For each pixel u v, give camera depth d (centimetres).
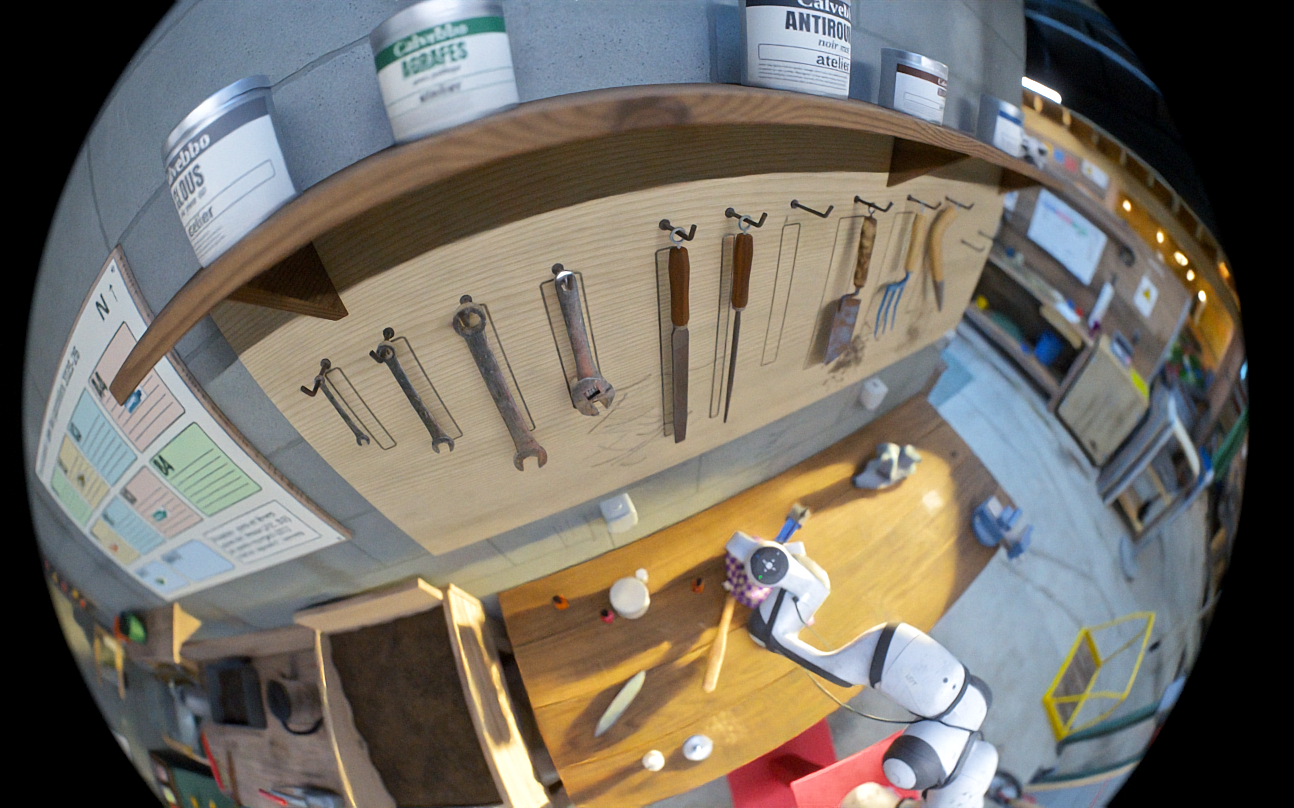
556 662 82.0
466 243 33.4
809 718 66.0
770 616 59.8
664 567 97.5
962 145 24.2
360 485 47.8
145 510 25.1
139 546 25.7
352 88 18.9
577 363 44.8
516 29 21.6
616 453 67.6
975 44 27.9
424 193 28.1
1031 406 215.4
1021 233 208.7
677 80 30.5
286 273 20.4
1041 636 106.5
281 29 9.6
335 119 20.1
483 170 29.1
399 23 10.7
